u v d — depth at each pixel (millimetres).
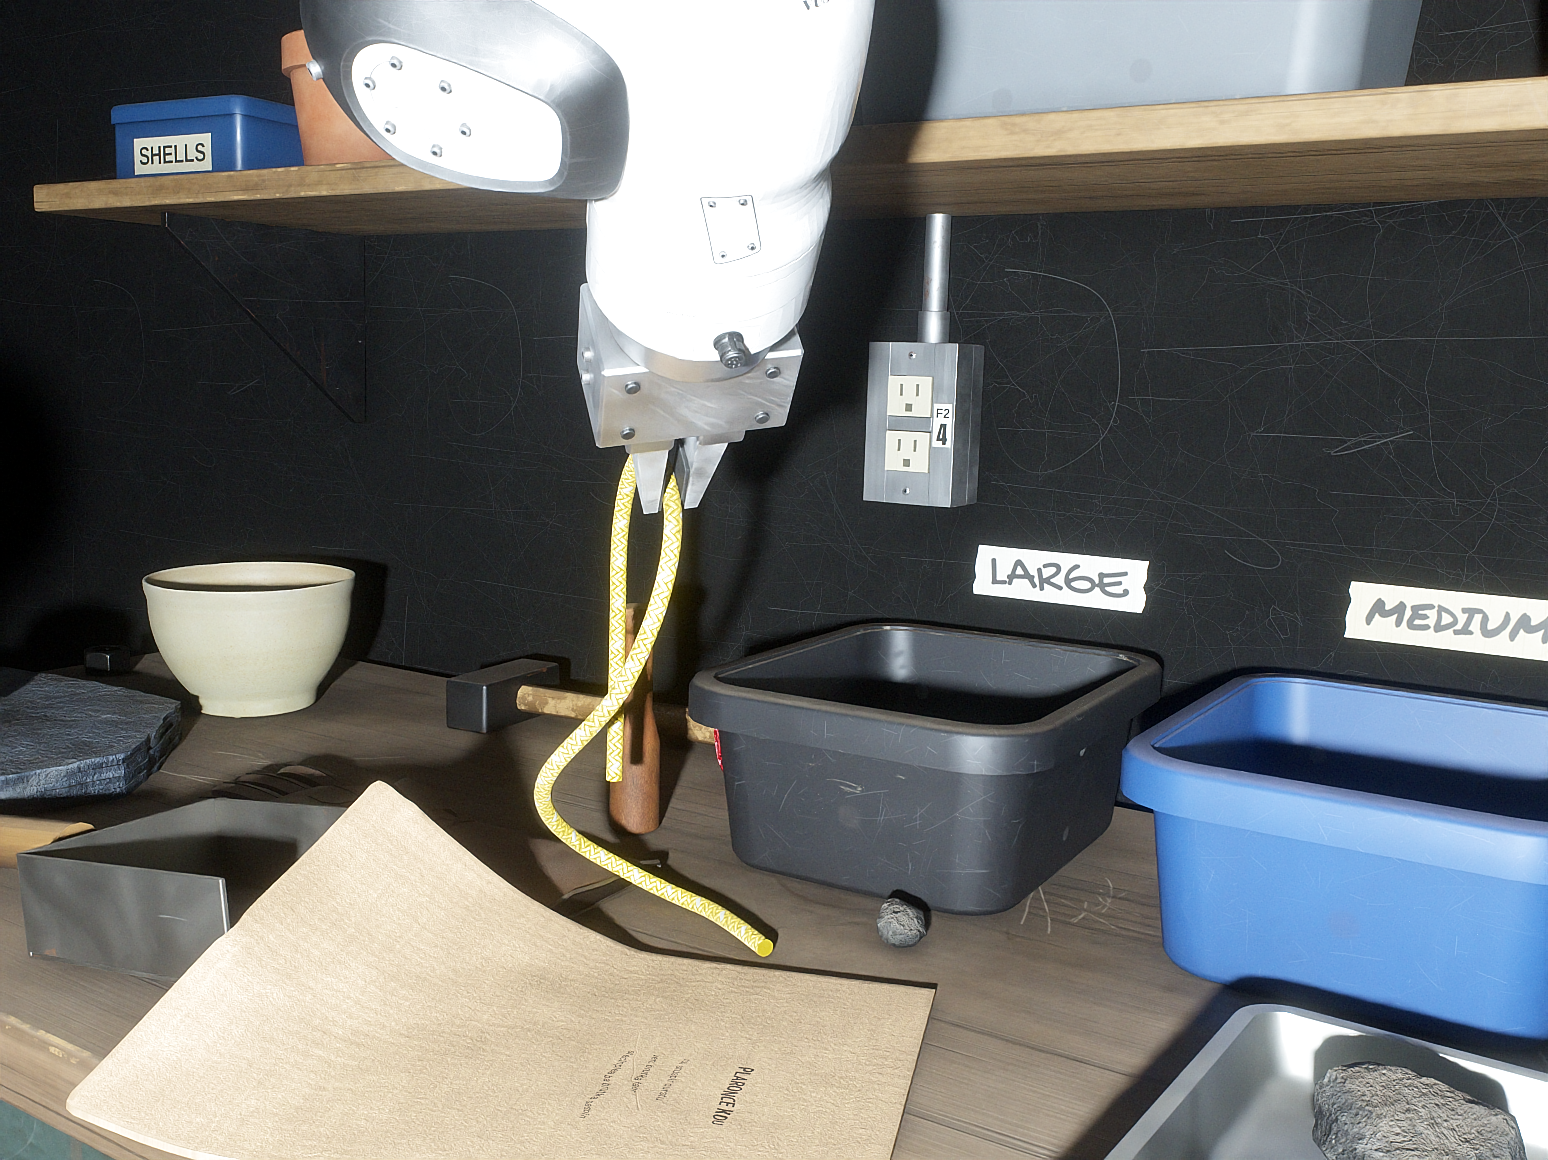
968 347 1018
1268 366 937
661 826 907
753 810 820
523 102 442
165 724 1019
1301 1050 591
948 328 1040
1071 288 1003
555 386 1261
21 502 1724
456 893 684
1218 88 715
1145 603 997
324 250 1329
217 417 1513
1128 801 1018
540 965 665
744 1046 607
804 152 465
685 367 562
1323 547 930
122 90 1542
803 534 1140
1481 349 870
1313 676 942
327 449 1427
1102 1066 608
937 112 794
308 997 599
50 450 1681
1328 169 760
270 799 891
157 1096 537
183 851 755
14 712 1025
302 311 1315
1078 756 825
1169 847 695
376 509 1398
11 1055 619
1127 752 699
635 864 801
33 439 1697
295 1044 577
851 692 985
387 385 1373
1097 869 853
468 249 1300
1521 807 812
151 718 1020
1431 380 886
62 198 1198
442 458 1344
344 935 633
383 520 1394
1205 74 717
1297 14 690
